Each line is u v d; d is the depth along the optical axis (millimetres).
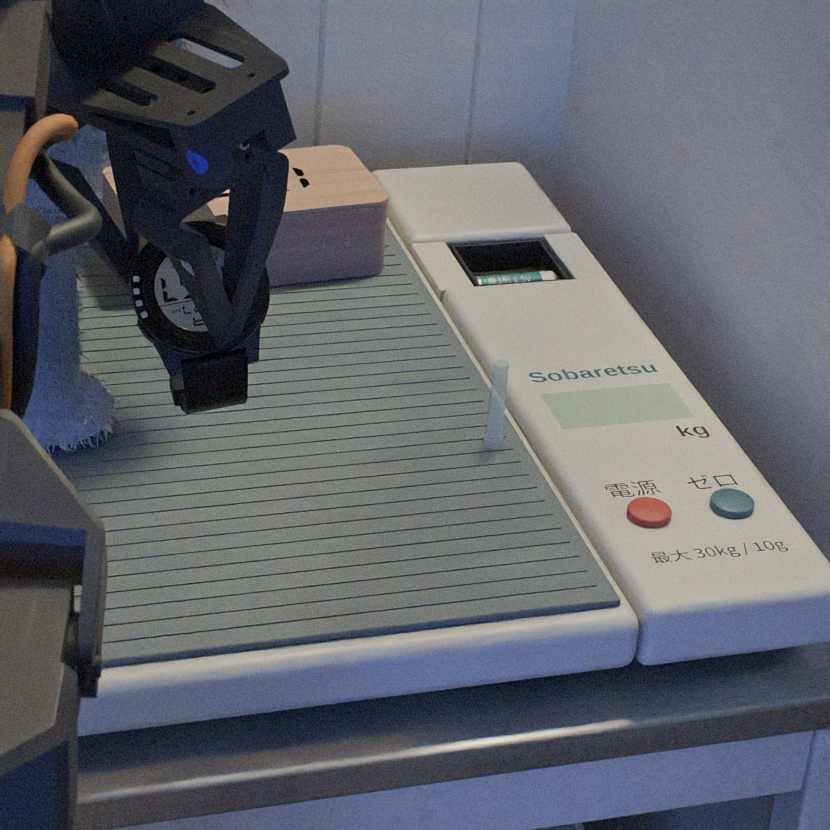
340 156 1295
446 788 1006
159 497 1059
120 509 1048
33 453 546
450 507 1069
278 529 1044
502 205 1365
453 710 1014
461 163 1472
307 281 1256
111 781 955
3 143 597
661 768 1039
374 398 1153
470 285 1277
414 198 1364
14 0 617
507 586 1017
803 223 1154
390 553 1033
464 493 1081
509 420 1146
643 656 1023
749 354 1231
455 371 1184
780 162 1174
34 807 493
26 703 488
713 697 1036
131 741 978
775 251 1189
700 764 1045
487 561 1033
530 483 1093
